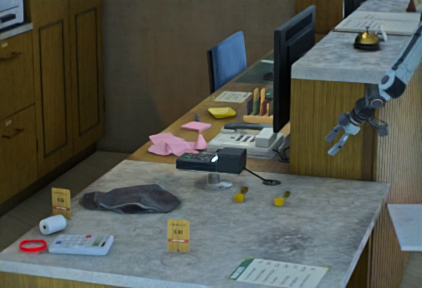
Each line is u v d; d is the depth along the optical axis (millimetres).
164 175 3333
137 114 6198
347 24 3882
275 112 3424
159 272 2589
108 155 6244
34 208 5353
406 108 3910
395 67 2732
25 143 5290
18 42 5132
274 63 3384
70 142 5809
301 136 3303
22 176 5286
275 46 3369
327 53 3433
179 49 6022
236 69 4893
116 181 3275
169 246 2715
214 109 4066
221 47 4693
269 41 5859
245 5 5846
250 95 4363
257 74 4747
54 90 5563
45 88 5458
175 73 6066
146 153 3565
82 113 5933
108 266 2625
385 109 3355
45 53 5425
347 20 3946
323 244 2767
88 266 2625
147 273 2583
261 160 3487
